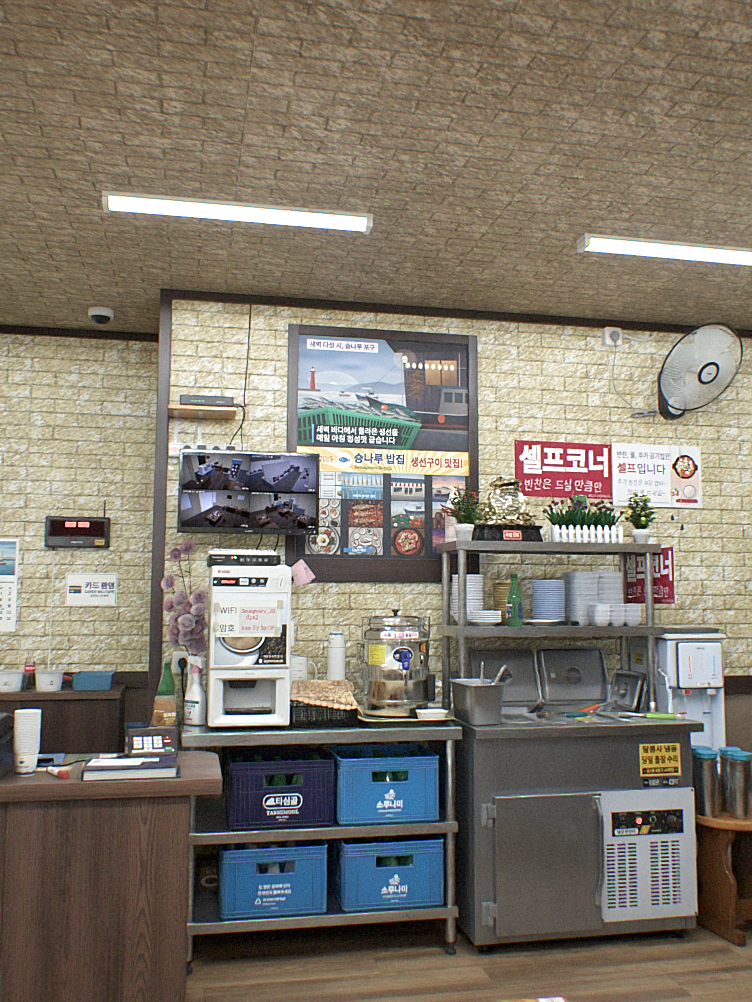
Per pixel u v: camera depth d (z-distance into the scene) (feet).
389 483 13.170
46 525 14.242
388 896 10.540
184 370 12.809
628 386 14.155
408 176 9.371
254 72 7.515
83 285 12.676
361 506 13.050
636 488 13.972
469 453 13.427
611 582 12.789
